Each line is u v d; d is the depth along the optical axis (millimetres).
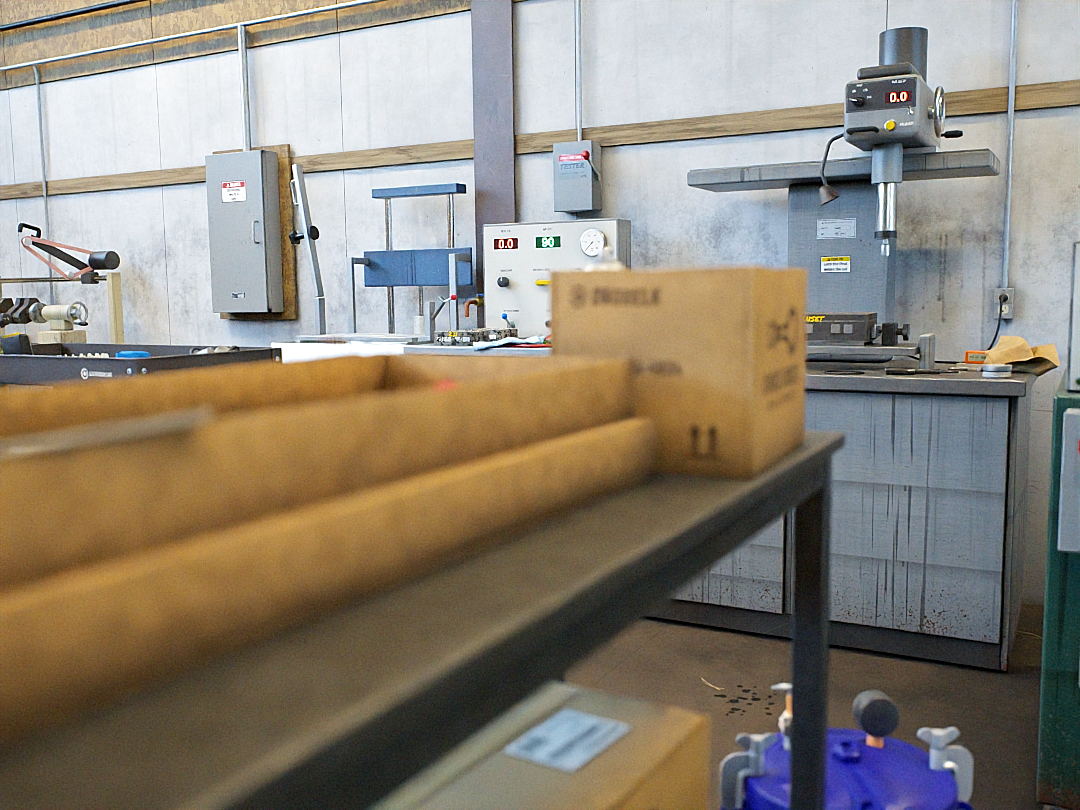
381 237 4686
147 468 462
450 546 649
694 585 3286
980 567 2862
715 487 894
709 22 3847
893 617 2992
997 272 3460
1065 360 3389
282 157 4877
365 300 4768
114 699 439
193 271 5287
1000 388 2769
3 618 388
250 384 898
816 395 3033
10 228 5968
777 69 3743
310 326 4946
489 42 4275
